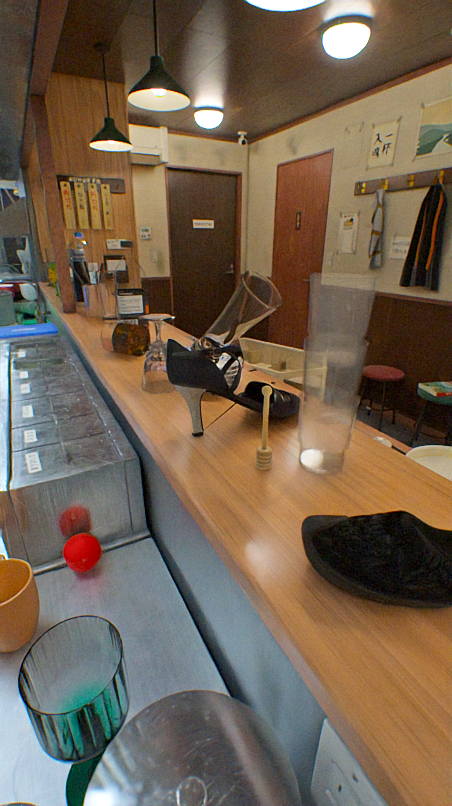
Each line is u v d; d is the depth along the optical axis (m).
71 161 2.588
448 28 1.858
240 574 0.335
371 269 2.905
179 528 0.567
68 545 0.611
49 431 0.768
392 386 2.961
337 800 0.279
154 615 0.560
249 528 0.378
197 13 1.764
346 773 0.261
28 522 0.607
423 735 0.216
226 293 4.588
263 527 0.379
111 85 2.538
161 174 3.714
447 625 0.281
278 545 0.357
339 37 1.843
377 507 0.408
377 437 0.967
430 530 0.322
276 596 0.305
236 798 0.265
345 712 0.229
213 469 0.477
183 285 4.297
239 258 4.428
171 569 0.668
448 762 0.204
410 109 2.418
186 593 0.604
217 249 4.334
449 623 0.282
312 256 3.482
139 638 0.527
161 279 4.085
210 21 1.829
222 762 0.284
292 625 0.281
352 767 0.253
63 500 0.623
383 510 0.404
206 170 3.896
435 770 0.201
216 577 0.457
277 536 0.368
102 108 2.561
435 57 2.155
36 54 0.974
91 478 0.633
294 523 0.385
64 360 1.262
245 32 1.926
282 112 3.119
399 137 2.522
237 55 2.167
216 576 0.456
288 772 0.281
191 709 0.320
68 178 2.602
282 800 0.266
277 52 2.130
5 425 0.777
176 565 0.629
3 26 0.870
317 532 0.325
